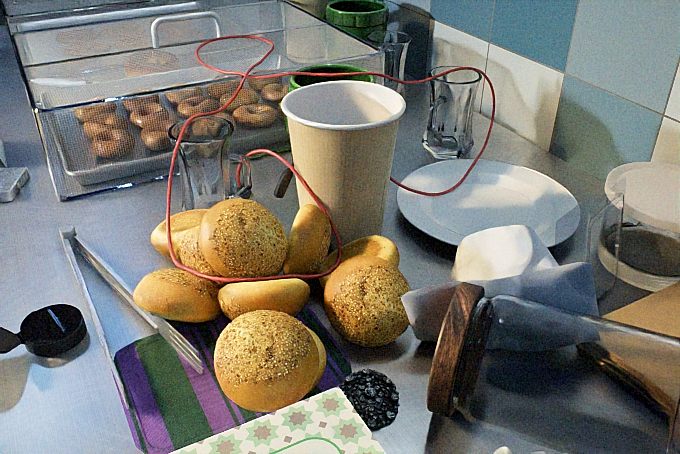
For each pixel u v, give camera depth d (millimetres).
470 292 430
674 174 613
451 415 446
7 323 538
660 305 530
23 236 652
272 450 362
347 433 373
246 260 501
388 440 441
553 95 824
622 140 745
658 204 563
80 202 711
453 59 991
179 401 464
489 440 441
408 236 659
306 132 551
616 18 708
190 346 479
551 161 808
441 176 742
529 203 710
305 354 426
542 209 694
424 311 491
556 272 455
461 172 751
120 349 509
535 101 856
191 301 493
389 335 504
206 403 463
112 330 533
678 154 683
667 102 678
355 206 589
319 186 579
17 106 950
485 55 922
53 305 537
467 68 771
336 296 505
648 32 676
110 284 586
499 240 535
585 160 804
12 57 1150
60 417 454
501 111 923
